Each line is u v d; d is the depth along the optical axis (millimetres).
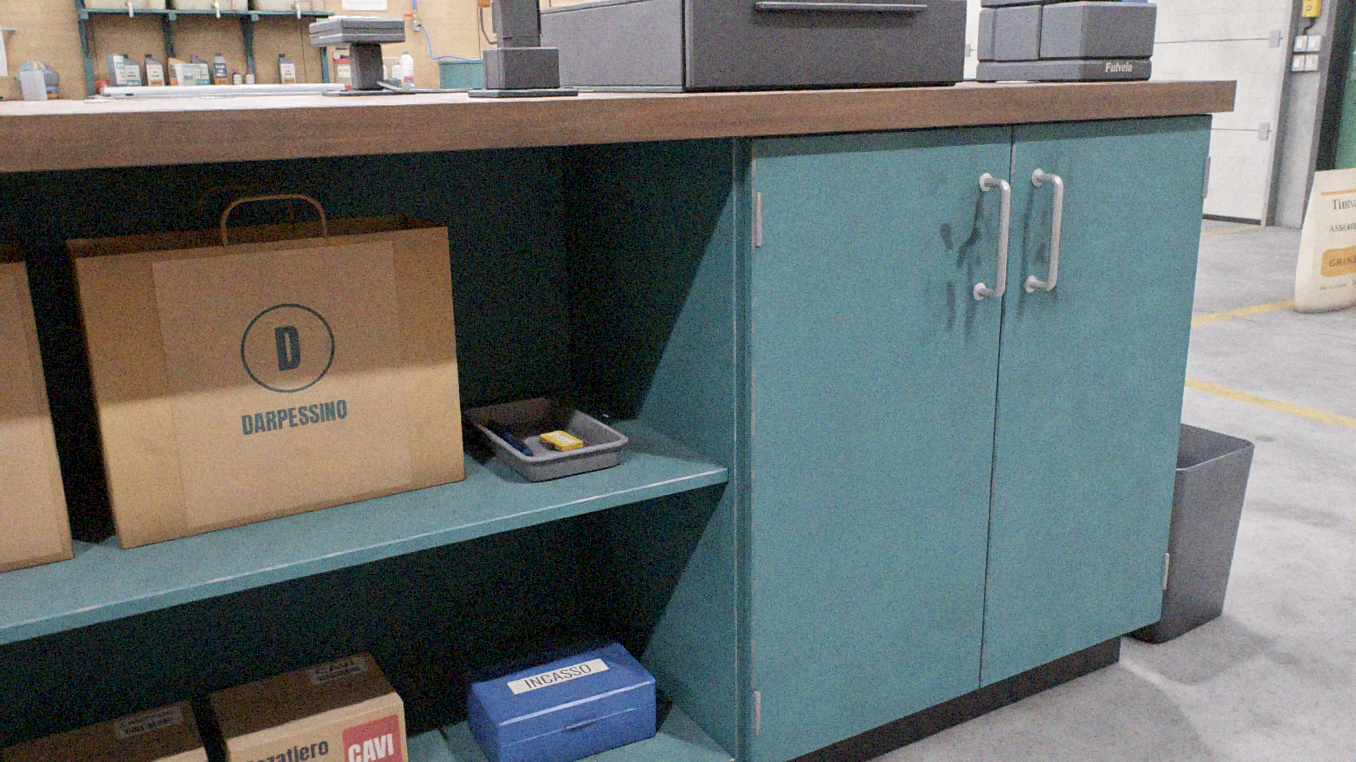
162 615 1498
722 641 1440
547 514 1248
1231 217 7187
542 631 1797
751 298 1286
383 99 1192
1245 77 6965
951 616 1571
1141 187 1576
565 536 1787
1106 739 1689
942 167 1384
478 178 1587
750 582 1380
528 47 1162
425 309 1263
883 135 1327
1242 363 3798
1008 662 1657
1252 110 6957
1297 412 3253
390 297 1238
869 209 1340
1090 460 1651
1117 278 1593
